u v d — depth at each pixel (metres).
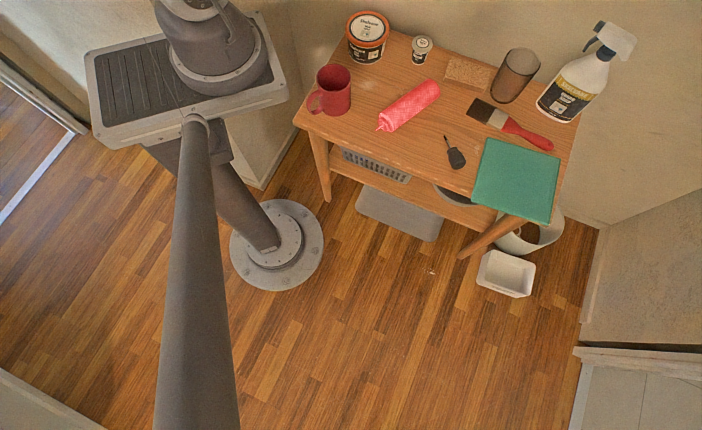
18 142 1.556
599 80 0.755
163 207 1.463
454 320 1.327
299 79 1.410
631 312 1.110
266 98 0.494
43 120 1.595
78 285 1.355
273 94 0.491
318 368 1.268
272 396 1.236
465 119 0.896
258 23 0.525
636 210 1.265
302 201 1.479
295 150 1.558
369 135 0.878
